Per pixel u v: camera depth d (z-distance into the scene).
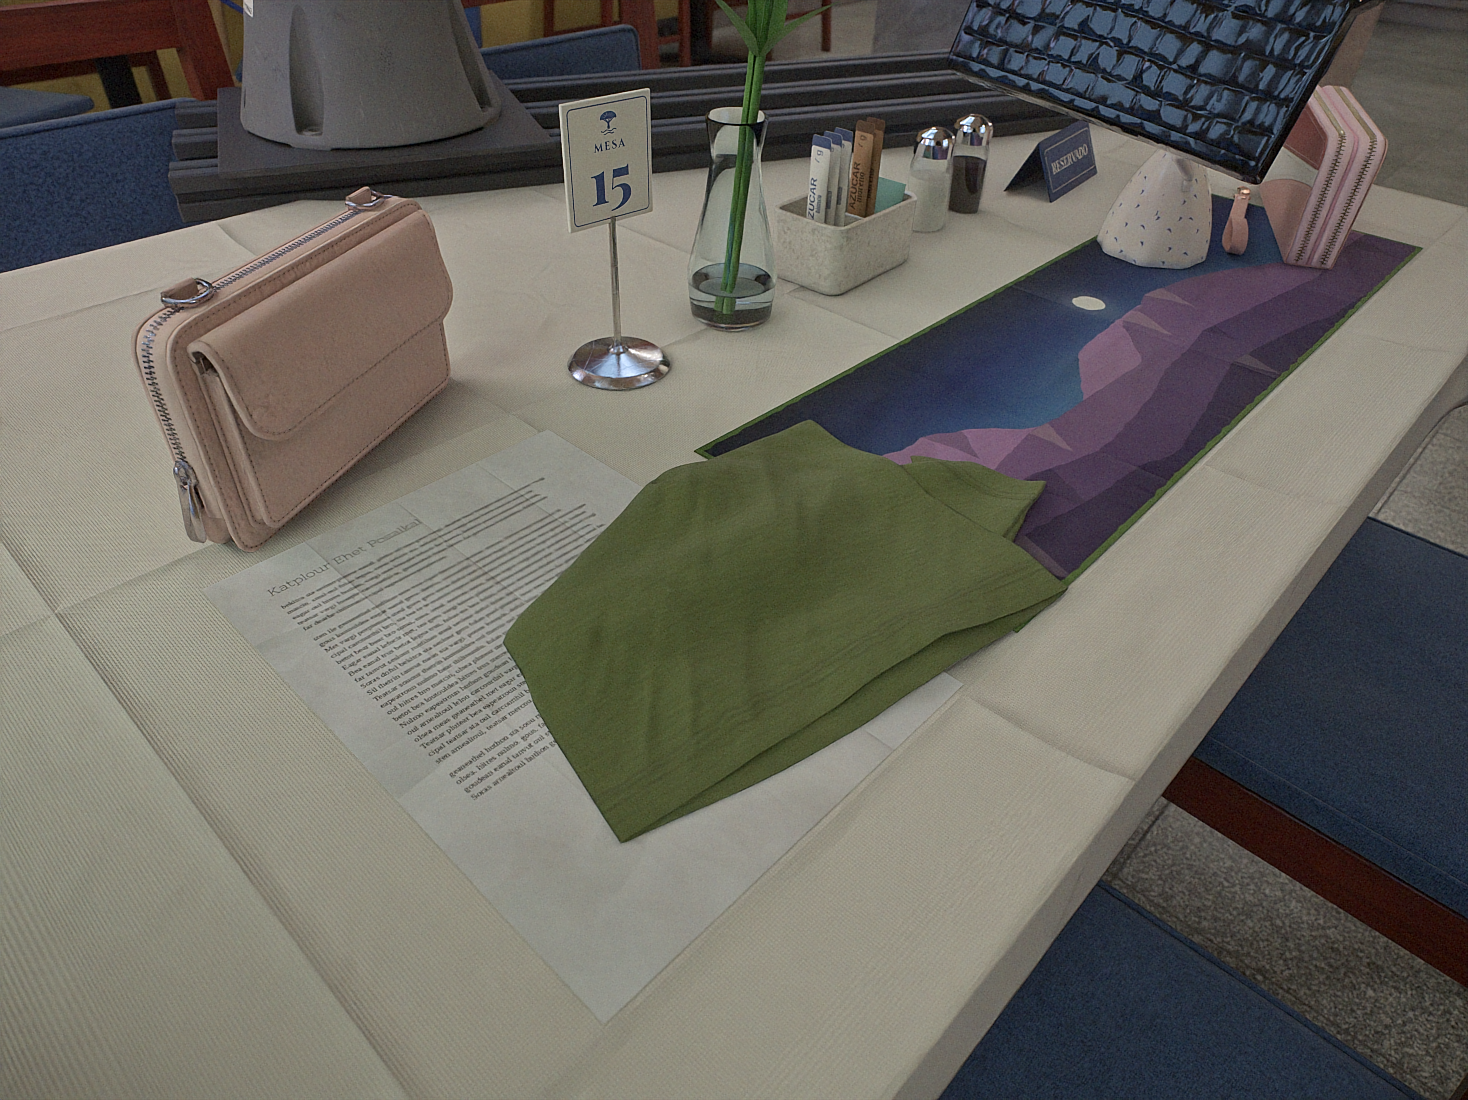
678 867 0.355
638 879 0.350
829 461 0.553
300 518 0.513
